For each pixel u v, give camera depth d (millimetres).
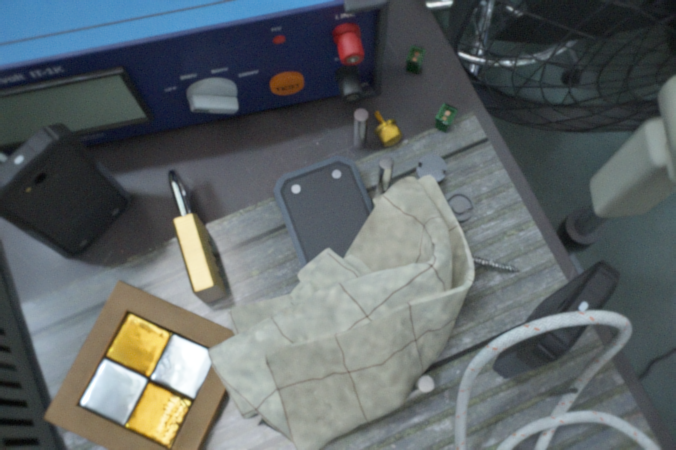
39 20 422
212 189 523
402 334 440
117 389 466
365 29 455
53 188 423
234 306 494
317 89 518
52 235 458
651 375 1473
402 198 492
